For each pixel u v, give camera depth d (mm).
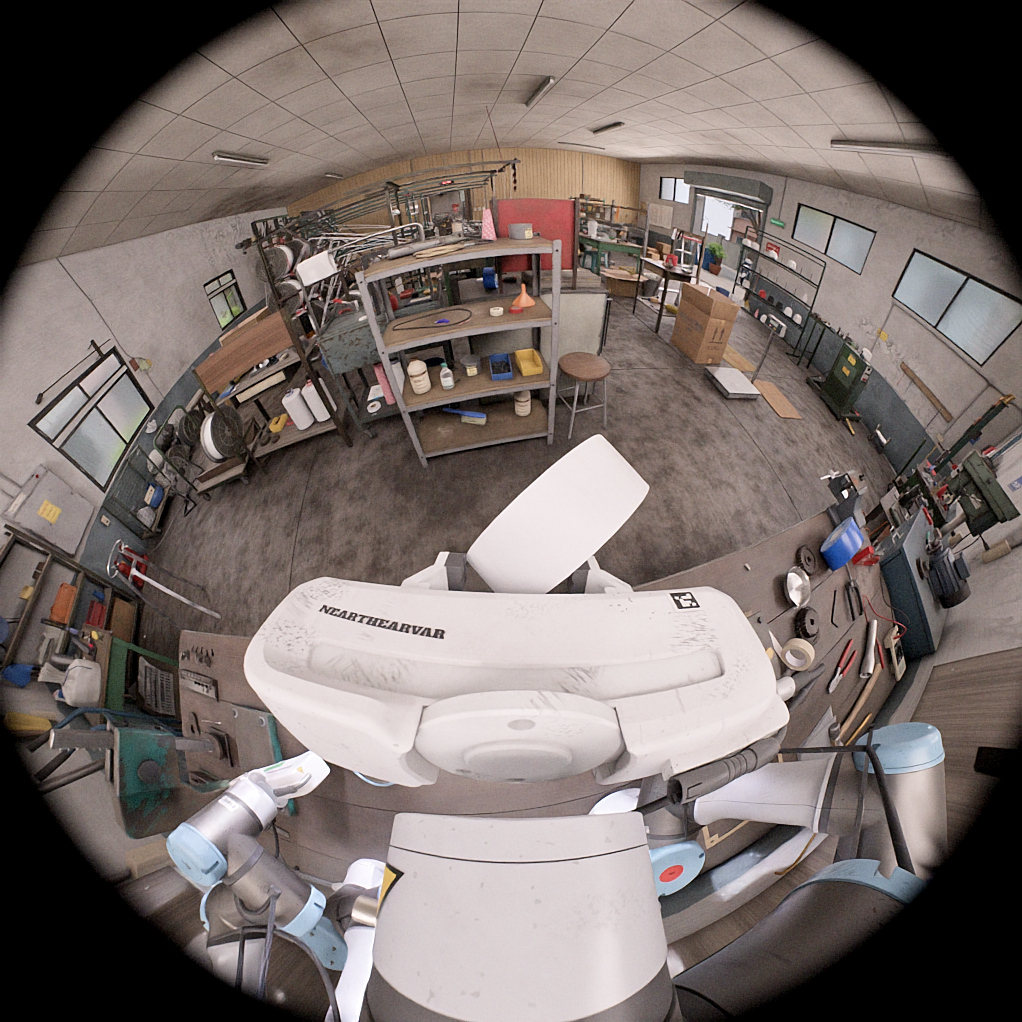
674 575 501
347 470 1820
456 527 1560
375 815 266
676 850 115
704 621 99
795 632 397
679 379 2260
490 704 59
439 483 1719
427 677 80
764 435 1899
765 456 1773
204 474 1609
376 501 1671
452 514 1603
